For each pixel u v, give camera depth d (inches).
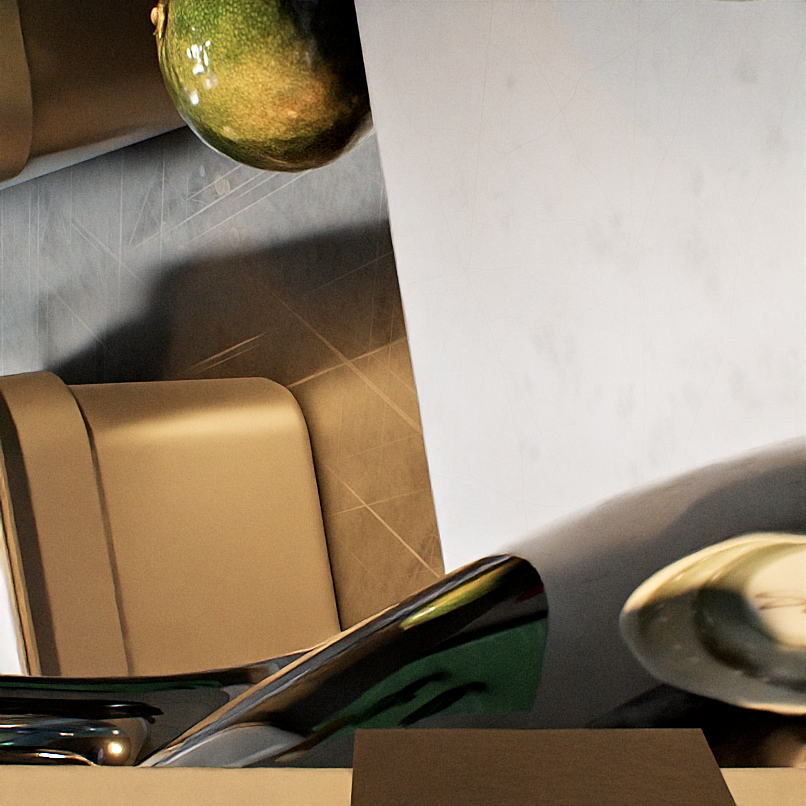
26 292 25.56
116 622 17.95
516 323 10.78
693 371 9.62
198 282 21.40
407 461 18.44
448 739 1.98
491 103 10.63
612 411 10.21
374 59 11.52
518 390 10.87
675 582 5.70
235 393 19.41
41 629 17.53
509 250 10.72
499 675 5.41
